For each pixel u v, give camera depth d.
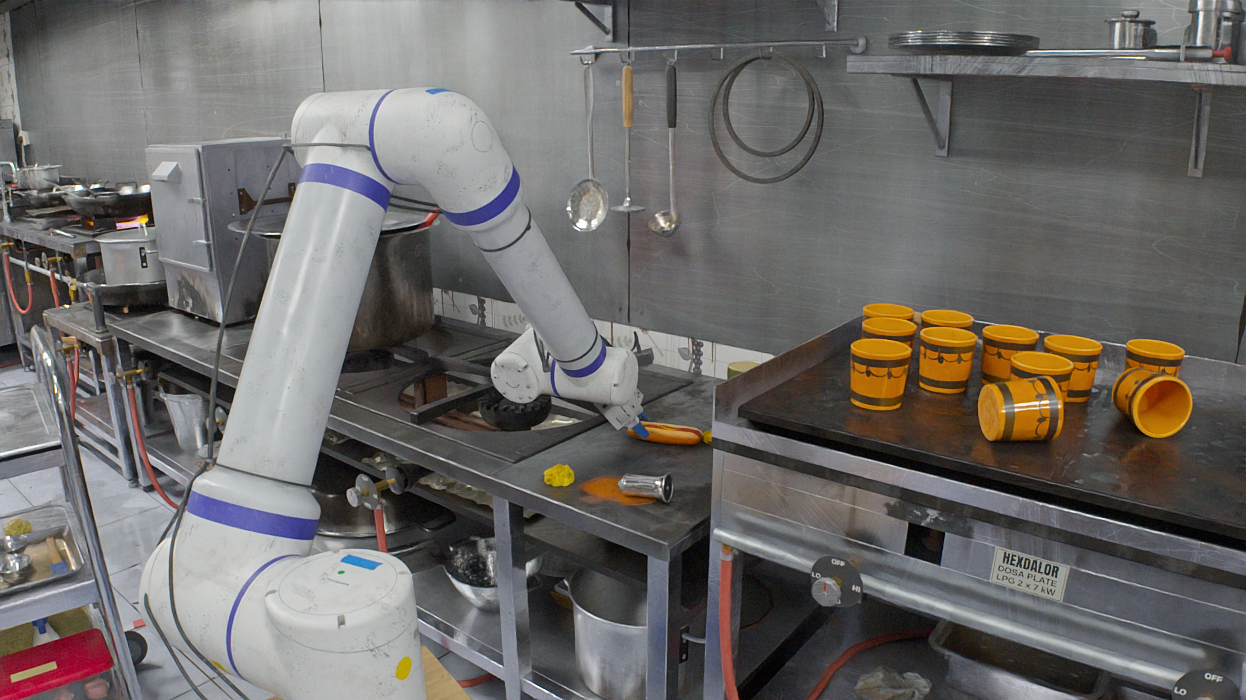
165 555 0.945
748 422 1.263
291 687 0.838
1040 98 1.459
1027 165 1.503
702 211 1.970
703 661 1.583
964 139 1.564
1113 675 1.607
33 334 1.470
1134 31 1.270
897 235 1.694
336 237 1.008
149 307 3.069
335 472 2.275
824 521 1.142
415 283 2.176
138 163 3.871
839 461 1.101
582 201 2.095
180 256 2.543
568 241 2.252
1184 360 1.338
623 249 2.143
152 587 0.929
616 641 1.492
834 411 1.236
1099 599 0.928
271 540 0.935
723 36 1.826
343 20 2.630
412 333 2.196
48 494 2.694
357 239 1.027
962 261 1.624
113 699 1.474
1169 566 0.865
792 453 1.143
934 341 1.289
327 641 0.806
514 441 1.654
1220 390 1.310
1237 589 0.826
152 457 2.614
